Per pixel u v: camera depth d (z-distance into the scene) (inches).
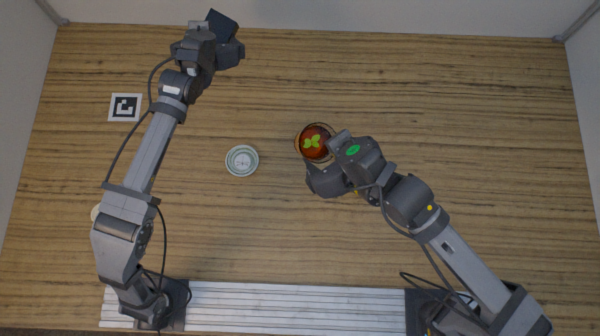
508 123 47.31
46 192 44.75
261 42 50.48
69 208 44.23
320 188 28.03
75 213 44.07
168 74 28.15
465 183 45.15
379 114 47.61
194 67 29.21
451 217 44.02
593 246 43.13
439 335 33.94
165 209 44.22
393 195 22.00
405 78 49.03
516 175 45.44
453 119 47.44
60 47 50.21
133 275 28.33
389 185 23.41
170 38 50.62
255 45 50.35
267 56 49.89
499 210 44.26
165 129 27.56
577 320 40.94
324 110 47.75
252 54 49.97
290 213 44.11
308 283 41.95
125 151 46.19
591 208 44.35
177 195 44.68
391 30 50.52
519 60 49.80
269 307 40.00
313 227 43.67
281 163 45.80
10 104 43.41
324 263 42.55
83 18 50.56
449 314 33.41
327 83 48.81
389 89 48.59
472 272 22.28
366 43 50.47
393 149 46.32
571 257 42.78
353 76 49.09
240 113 47.62
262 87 48.63
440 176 45.39
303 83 48.80
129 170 26.78
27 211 44.12
